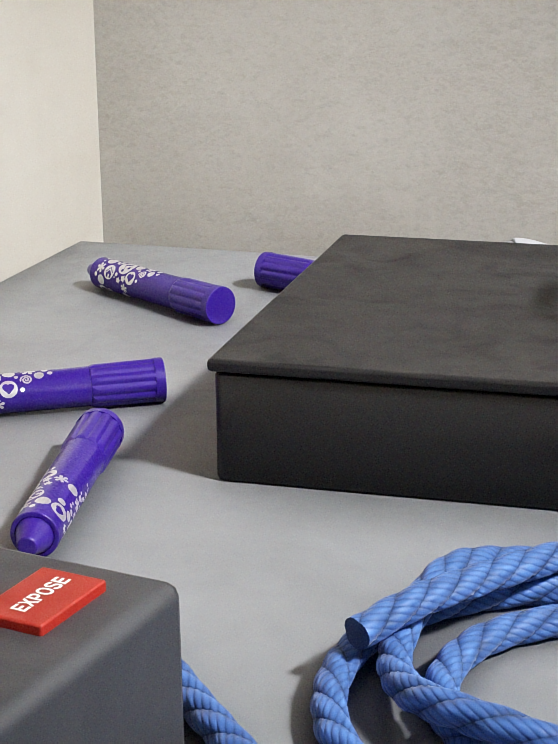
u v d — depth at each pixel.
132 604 0.419
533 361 0.627
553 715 0.472
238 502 0.630
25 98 0.978
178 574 0.568
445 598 0.499
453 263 0.777
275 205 1.055
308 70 1.022
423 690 0.448
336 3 1.004
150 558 0.581
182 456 0.679
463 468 0.622
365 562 0.576
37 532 0.572
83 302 0.914
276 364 0.629
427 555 0.581
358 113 1.020
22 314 0.892
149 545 0.592
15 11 0.956
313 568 0.571
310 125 1.032
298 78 1.025
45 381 0.726
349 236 0.834
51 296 0.927
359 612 0.538
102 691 0.402
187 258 1.010
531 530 0.601
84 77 1.052
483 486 0.622
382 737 0.461
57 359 0.812
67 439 0.649
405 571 0.568
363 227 1.040
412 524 0.608
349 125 1.024
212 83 1.044
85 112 1.058
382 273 0.760
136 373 0.733
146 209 1.085
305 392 0.630
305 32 1.015
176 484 0.649
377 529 0.604
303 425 0.635
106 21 1.055
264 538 0.597
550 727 0.425
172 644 0.432
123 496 0.638
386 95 1.011
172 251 1.028
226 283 0.950
